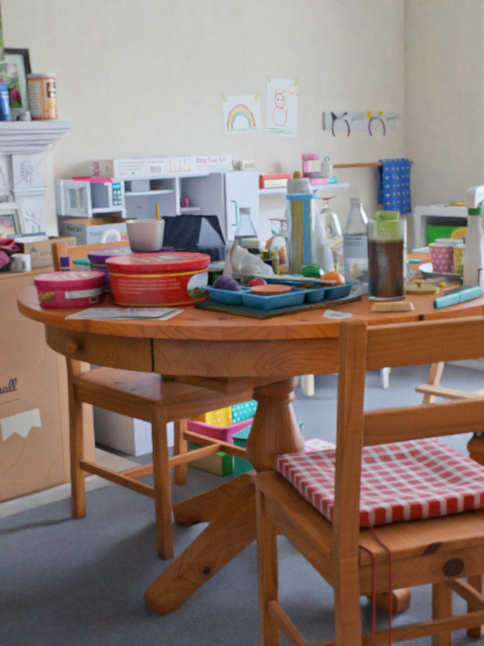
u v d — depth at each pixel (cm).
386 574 156.4
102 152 399.5
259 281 206.3
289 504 176.5
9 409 295.5
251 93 450.7
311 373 191.5
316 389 438.2
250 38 446.5
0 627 227.0
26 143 328.3
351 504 150.4
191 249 238.2
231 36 438.8
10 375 294.5
